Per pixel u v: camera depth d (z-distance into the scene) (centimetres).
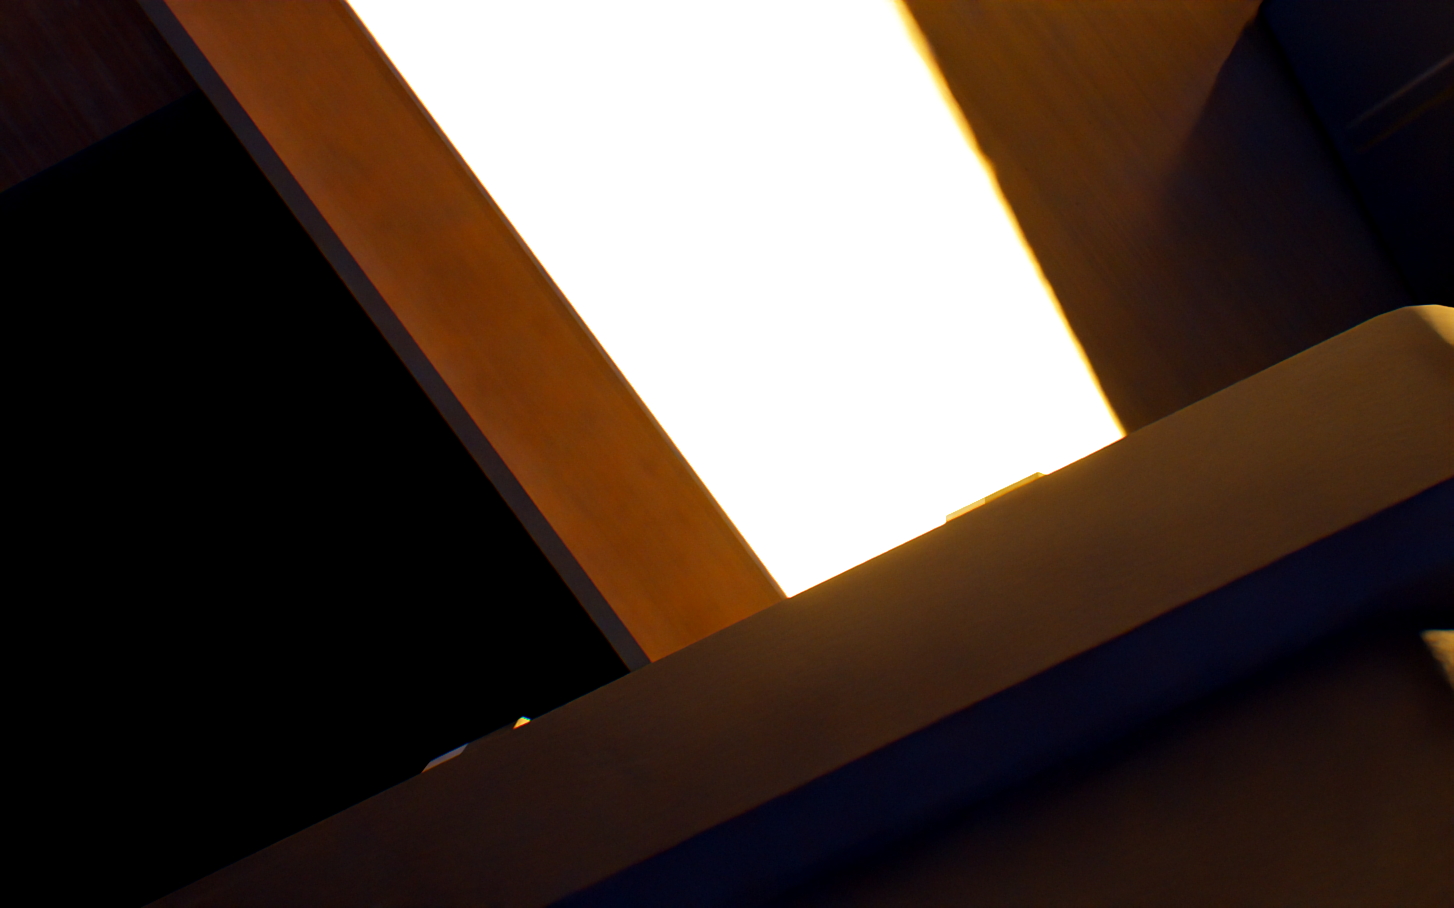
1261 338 27.4
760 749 9.5
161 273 95.2
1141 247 26.9
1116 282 26.4
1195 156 28.2
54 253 80.8
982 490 23.9
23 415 99.6
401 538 101.0
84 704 106.6
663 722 10.3
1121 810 8.2
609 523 23.0
